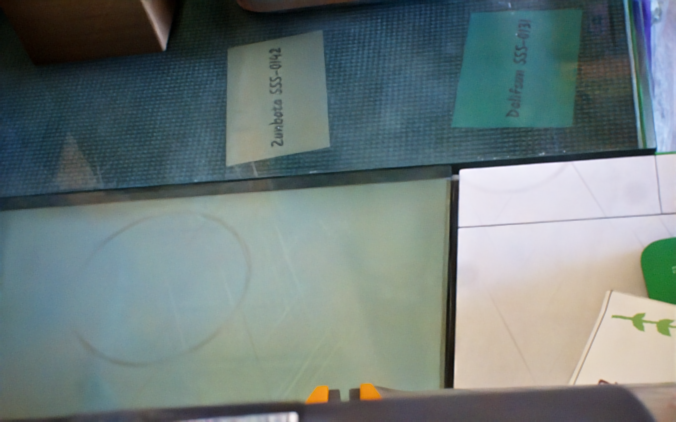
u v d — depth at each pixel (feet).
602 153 1.785
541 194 1.750
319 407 0.326
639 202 1.704
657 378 1.027
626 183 1.731
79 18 2.087
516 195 1.758
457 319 1.638
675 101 3.999
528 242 1.698
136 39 2.118
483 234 1.724
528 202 1.745
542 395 0.324
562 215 1.717
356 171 1.862
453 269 1.763
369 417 0.314
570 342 1.578
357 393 0.636
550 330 1.596
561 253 1.674
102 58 2.161
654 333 1.056
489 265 1.686
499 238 1.714
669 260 1.611
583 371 1.052
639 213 1.691
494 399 0.323
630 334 1.062
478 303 1.648
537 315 1.616
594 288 1.625
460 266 1.696
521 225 1.721
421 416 0.313
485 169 1.803
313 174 1.876
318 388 0.641
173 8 2.202
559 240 1.689
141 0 2.047
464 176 1.803
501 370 1.572
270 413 0.320
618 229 1.681
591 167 1.764
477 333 1.617
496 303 1.642
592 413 0.309
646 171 1.737
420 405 0.322
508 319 1.621
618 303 1.086
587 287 1.628
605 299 1.094
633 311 1.076
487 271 1.680
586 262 1.656
